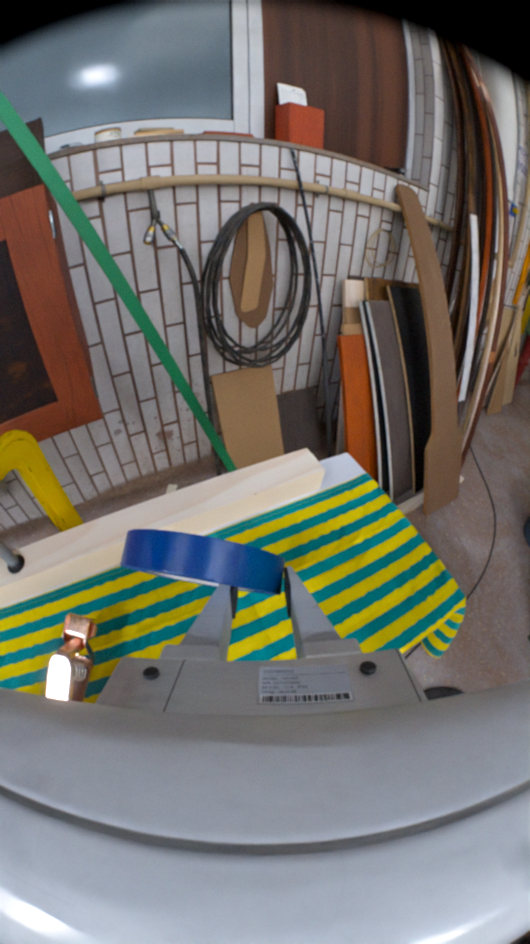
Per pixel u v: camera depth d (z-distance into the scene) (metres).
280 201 0.663
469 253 0.753
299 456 0.408
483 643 0.877
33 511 1.195
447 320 0.910
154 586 0.341
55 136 0.321
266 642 0.303
